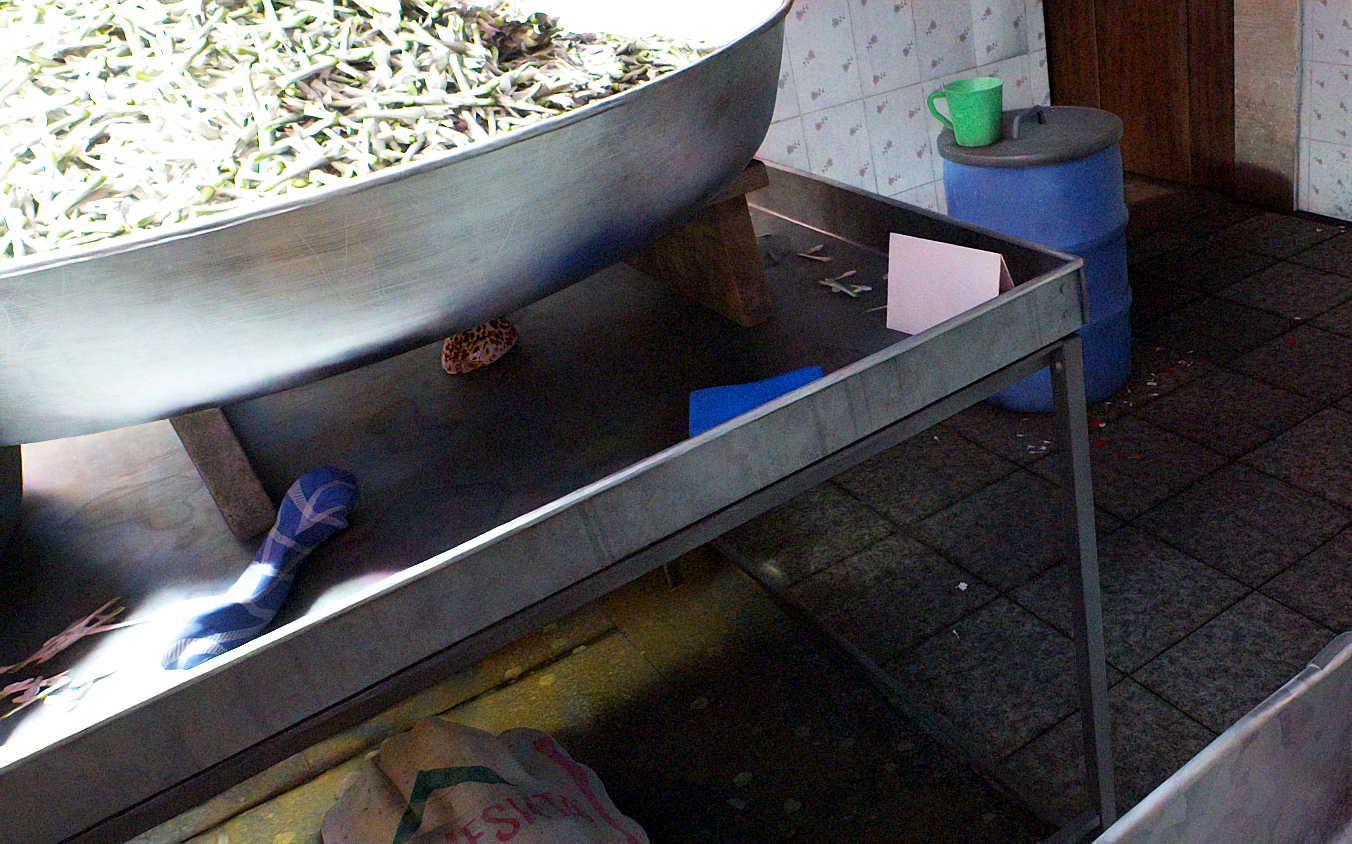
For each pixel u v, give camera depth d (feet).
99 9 2.452
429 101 2.479
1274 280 10.229
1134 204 12.409
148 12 2.523
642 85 2.308
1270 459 7.638
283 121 2.312
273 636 2.030
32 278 1.852
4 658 2.438
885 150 8.446
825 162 8.168
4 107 2.343
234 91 2.334
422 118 2.440
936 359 2.803
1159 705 5.742
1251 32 11.285
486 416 3.119
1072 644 6.214
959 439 8.302
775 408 2.535
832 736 5.776
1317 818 1.559
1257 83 11.457
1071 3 13.126
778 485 2.634
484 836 4.441
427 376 3.401
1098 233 7.943
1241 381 8.635
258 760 2.159
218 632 2.251
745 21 3.553
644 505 2.429
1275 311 9.659
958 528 7.301
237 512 2.685
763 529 7.524
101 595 2.600
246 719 2.061
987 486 7.709
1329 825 1.588
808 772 5.577
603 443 2.896
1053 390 3.180
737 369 3.157
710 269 3.407
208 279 1.957
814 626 5.381
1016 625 6.401
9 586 2.689
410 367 3.476
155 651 2.197
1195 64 12.062
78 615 2.542
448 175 2.078
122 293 1.915
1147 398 8.554
